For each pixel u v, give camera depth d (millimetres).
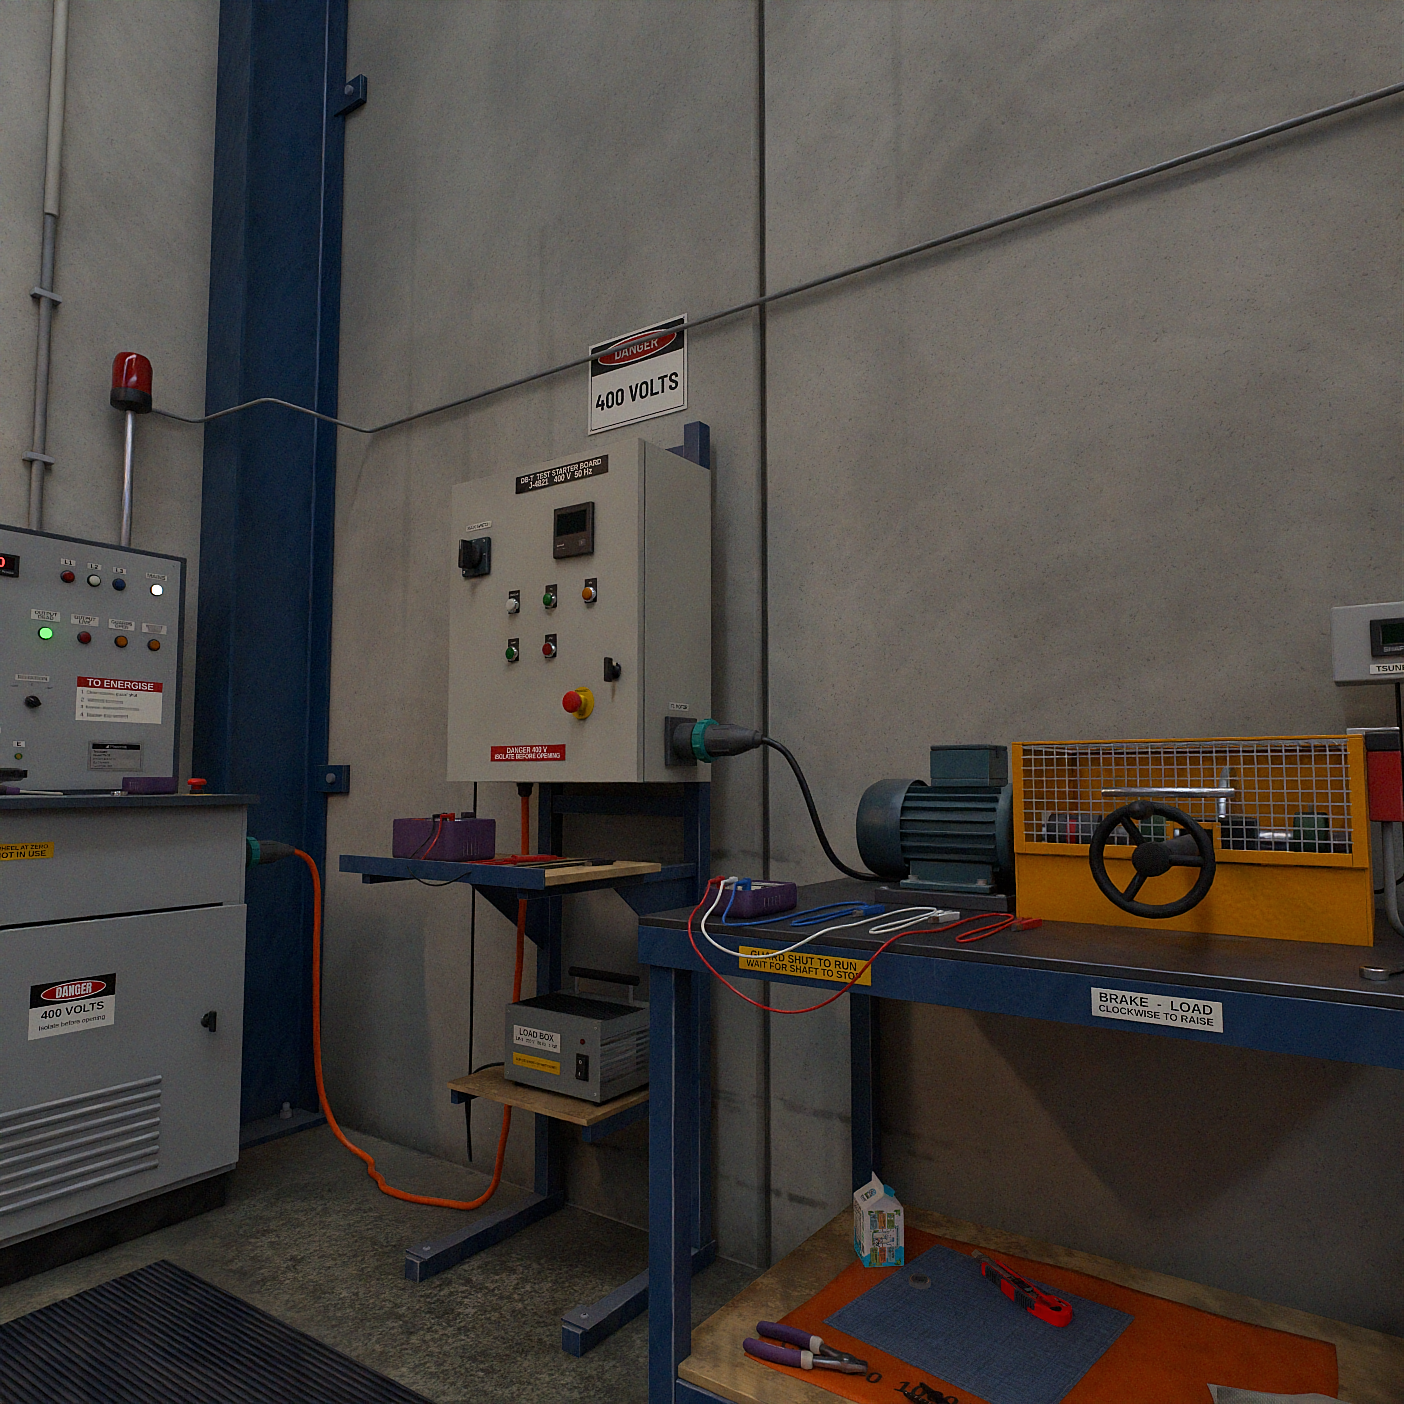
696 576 1875
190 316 2639
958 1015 1653
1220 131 1496
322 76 2908
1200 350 1495
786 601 1898
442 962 2415
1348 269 1388
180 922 2037
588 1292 1767
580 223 2286
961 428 1711
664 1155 1210
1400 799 1007
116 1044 1926
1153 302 1538
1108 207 1587
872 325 1824
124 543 2382
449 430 2518
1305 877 1046
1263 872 1069
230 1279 1813
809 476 1885
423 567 2547
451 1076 2372
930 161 1775
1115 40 1596
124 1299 1732
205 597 2601
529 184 2396
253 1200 2153
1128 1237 1481
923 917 1226
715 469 2016
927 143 1781
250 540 2660
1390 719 1330
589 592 1770
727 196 2039
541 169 2374
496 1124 2274
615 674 1735
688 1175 1226
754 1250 1856
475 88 2537
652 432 2121
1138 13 1577
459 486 2018
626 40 2234
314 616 2793
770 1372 1177
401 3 2747
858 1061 1677
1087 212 1606
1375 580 1349
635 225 2185
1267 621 1421
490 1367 1542
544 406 2320
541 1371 1531
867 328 1830
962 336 1720
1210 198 1499
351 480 2754
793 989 1840
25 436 2302
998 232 1693
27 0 2345
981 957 985
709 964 1152
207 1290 1763
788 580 1899
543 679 1845
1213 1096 1426
